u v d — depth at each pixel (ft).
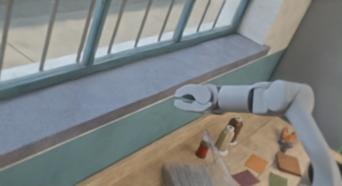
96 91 3.660
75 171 3.802
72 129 3.181
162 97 4.101
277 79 7.213
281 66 7.119
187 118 5.268
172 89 4.177
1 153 2.719
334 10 6.449
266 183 5.217
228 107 3.322
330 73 6.710
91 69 3.859
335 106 6.793
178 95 3.633
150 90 3.953
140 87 3.943
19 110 3.132
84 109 3.388
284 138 6.113
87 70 3.820
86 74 3.842
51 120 3.148
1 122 2.963
